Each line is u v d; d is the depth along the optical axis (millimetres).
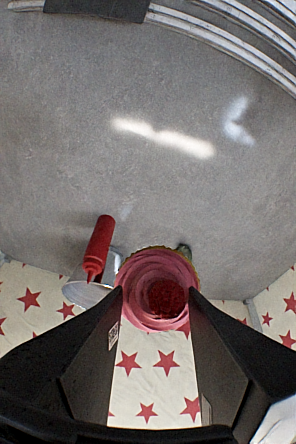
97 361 50
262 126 339
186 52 252
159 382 493
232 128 347
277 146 367
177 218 505
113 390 428
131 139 362
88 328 51
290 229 550
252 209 489
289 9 153
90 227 521
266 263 675
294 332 573
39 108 299
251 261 657
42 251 600
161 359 568
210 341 56
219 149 378
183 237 554
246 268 688
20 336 442
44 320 528
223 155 387
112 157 387
